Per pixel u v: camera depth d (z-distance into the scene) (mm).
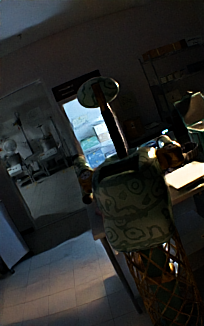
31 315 2105
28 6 2000
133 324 1655
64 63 3458
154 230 830
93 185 889
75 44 3415
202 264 1696
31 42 3292
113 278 2271
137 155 912
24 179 7140
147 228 829
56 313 2050
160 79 3331
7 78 3384
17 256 3052
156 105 3747
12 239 3044
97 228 1543
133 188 798
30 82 3442
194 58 3698
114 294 2060
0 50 2963
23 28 2565
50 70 3452
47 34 3246
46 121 7680
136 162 922
